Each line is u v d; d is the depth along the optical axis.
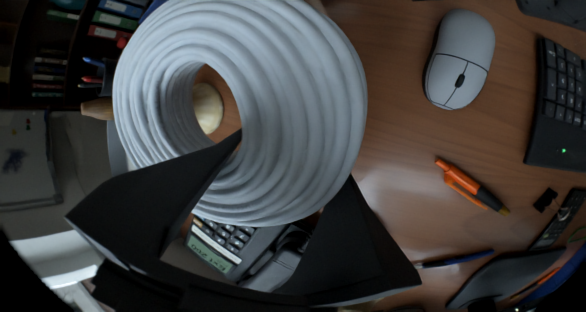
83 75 0.833
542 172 0.096
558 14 0.076
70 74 0.729
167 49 0.086
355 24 0.181
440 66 0.130
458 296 0.088
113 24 0.767
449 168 0.138
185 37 0.079
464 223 0.129
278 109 0.072
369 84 0.176
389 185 0.165
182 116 0.124
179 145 0.106
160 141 0.100
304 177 0.072
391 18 0.168
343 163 0.071
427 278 0.129
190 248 0.200
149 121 0.100
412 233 0.150
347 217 0.078
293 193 0.074
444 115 0.150
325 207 0.097
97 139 0.555
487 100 0.134
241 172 0.079
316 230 0.087
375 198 0.169
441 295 0.109
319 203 0.077
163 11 0.081
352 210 0.079
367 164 0.174
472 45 0.112
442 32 0.130
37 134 0.291
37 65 0.402
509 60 0.123
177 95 0.117
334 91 0.066
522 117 0.116
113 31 0.787
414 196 0.155
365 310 0.111
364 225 0.066
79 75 0.802
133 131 0.100
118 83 0.097
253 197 0.082
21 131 0.216
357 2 0.180
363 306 0.119
